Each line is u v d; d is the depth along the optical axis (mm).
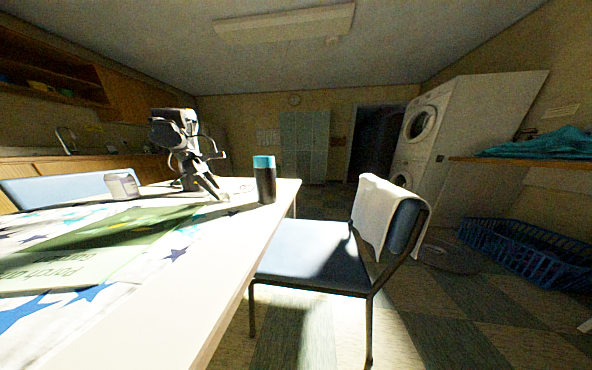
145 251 238
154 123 302
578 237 916
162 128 308
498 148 1001
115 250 234
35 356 117
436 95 1291
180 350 121
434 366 493
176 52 1657
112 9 1153
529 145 861
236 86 2533
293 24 1226
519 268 900
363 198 529
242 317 638
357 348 538
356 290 400
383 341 558
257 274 444
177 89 2623
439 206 1325
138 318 144
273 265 470
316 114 2410
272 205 441
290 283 440
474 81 1106
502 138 1220
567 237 886
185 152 378
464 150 1292
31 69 1191
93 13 1187
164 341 126
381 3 1107
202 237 277
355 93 2585
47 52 1290
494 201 1243
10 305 155
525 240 1142
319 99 2697
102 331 133
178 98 2650
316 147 2618
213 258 224
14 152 1233
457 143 1278
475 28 1334
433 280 820
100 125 1722
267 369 487
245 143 3218
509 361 505
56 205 440
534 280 817
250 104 2892
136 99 1790
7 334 130
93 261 211
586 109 912
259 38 1378
